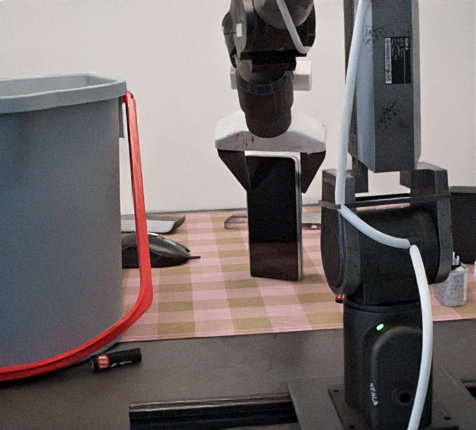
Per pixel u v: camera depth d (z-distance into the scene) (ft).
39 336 2.955
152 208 5.485
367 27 2.181
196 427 2.545
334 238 2.288
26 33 5.258
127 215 5.066
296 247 3.881
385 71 2.201
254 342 3.228
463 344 3.099
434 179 2.280
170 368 3.018
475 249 4.019
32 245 2.884
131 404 2.567
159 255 4.233
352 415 2.338
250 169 3.927
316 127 3.576
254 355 3.103
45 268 2.922
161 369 3.013
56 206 2.908
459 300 3.484
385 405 2.238
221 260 4.332
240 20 3.137
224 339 3.273
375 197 2.434
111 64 5.321
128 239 4.267
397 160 2.249
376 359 2.216
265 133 3.488
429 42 5.412
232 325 3.407
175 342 3.263
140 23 5.290
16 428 2.595
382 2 2.170
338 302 3.593
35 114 2.785
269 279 3.983
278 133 3.499
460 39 5.420
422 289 2.162
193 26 5.312
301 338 3.246
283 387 2.820
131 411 2.526
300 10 2.981
